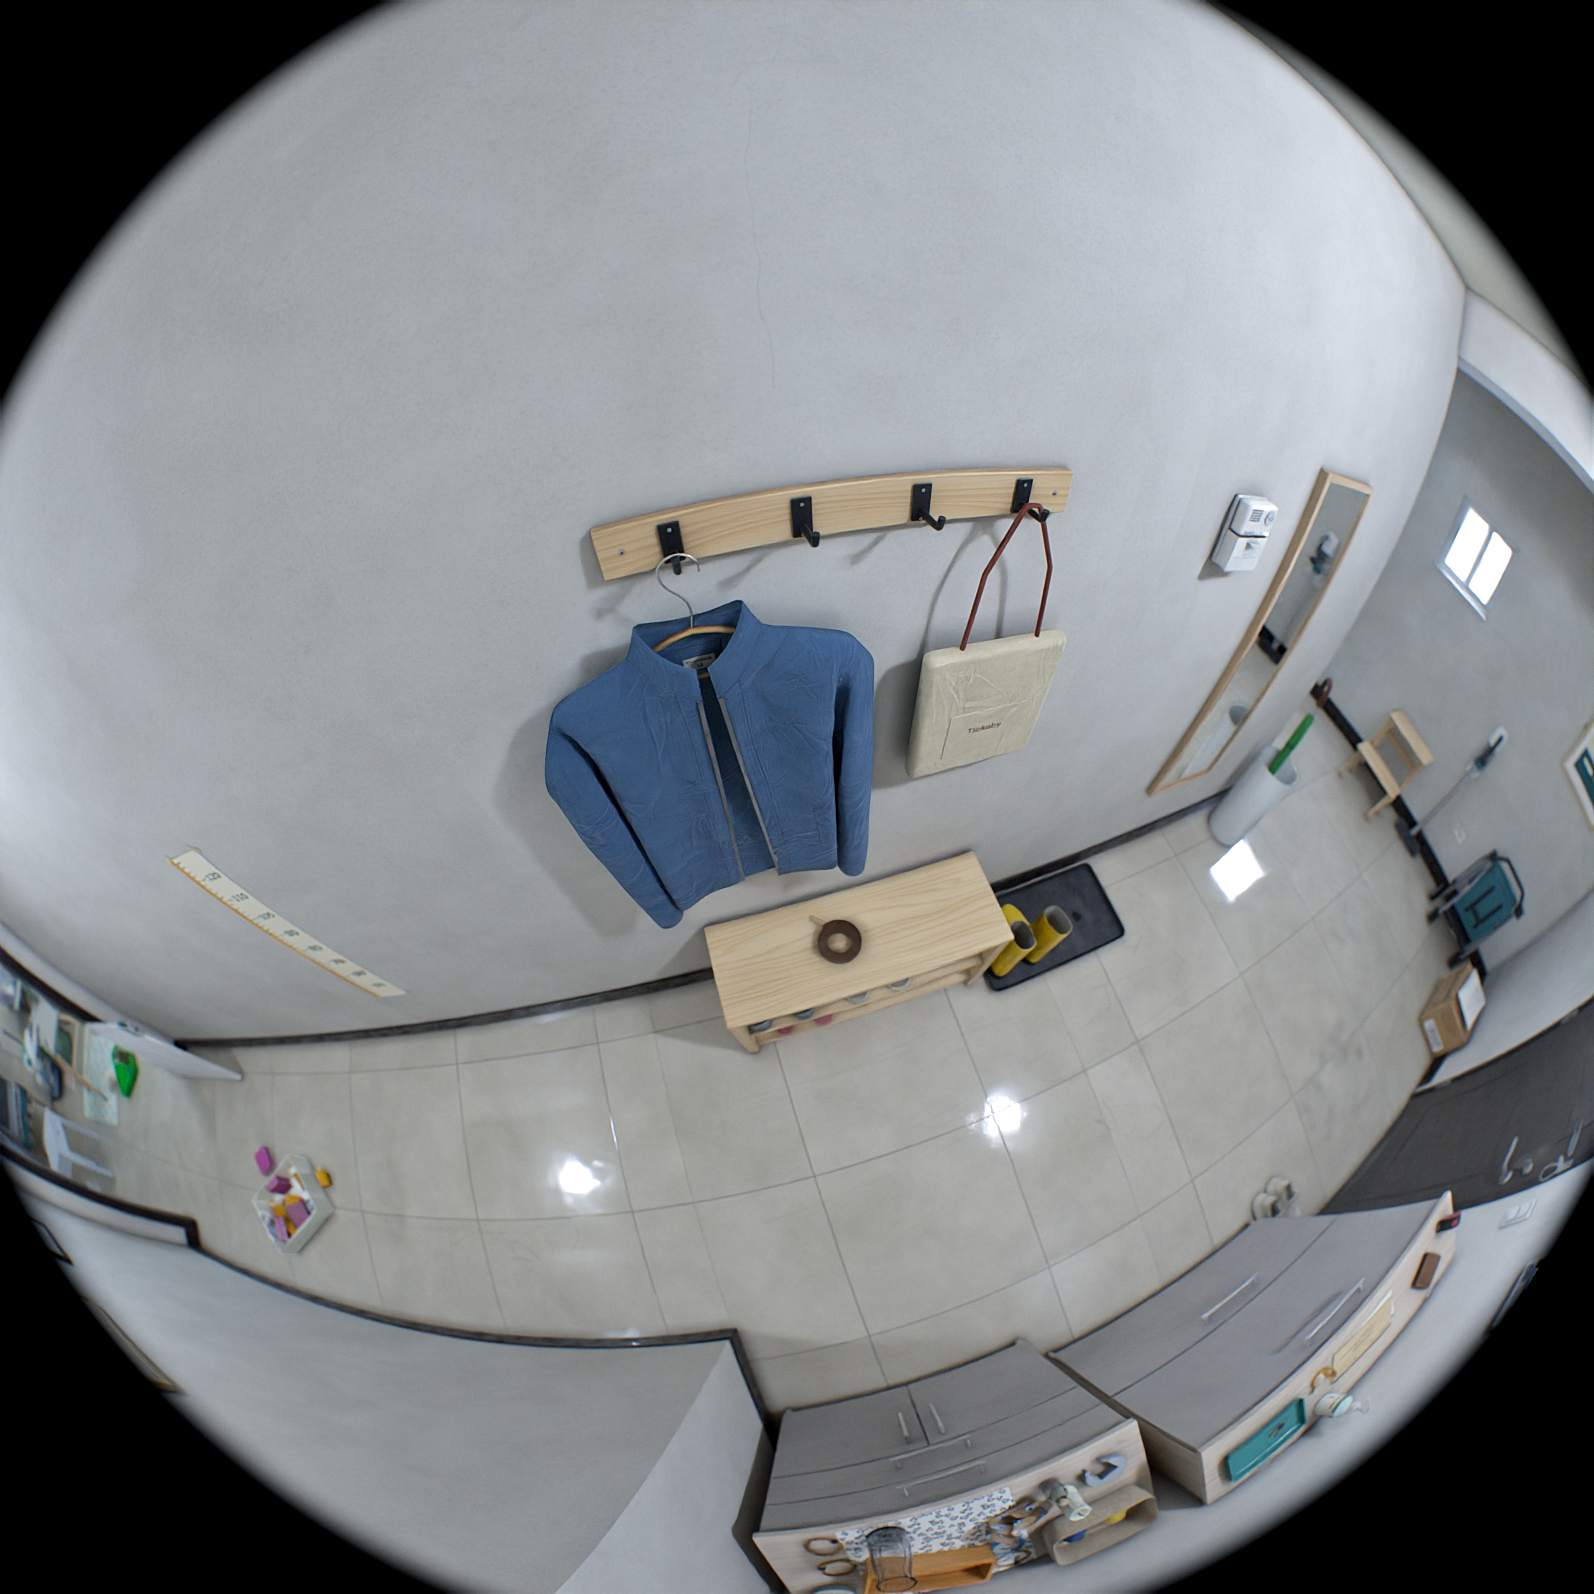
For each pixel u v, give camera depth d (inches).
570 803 31.55
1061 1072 61.32
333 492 16.03
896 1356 40.27
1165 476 27.35
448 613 23.21
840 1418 30.87
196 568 14.18
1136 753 56.88
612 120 8.27
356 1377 15.71
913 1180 54.99
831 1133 59.33
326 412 13.22
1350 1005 57.37
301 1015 53.88
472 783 32.60
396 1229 46.49
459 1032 66.54
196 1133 44.88
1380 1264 13.19
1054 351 20.04
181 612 15.05
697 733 31.42
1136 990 66.64
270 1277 32.53
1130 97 6.63
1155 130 8.11
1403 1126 37.58
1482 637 44.88
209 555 14.25
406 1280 41.53
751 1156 57.83
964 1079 62.29
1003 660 33.90
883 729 40.49
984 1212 51.46
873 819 50.45
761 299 16.38
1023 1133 57.12
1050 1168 53.78
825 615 30.79
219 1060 56.19
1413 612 63.05
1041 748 49.32
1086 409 22.99
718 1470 18.73
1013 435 23.87
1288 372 20.36
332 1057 61.56
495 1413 18.21
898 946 55.68
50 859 15.81
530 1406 21.00
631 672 27.13
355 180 5.72
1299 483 28.92
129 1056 46.68
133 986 35.77
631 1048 66.35
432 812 33.36
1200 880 75.68
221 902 31.73
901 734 41.58
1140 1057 60.80
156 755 19.27
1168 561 33.69
